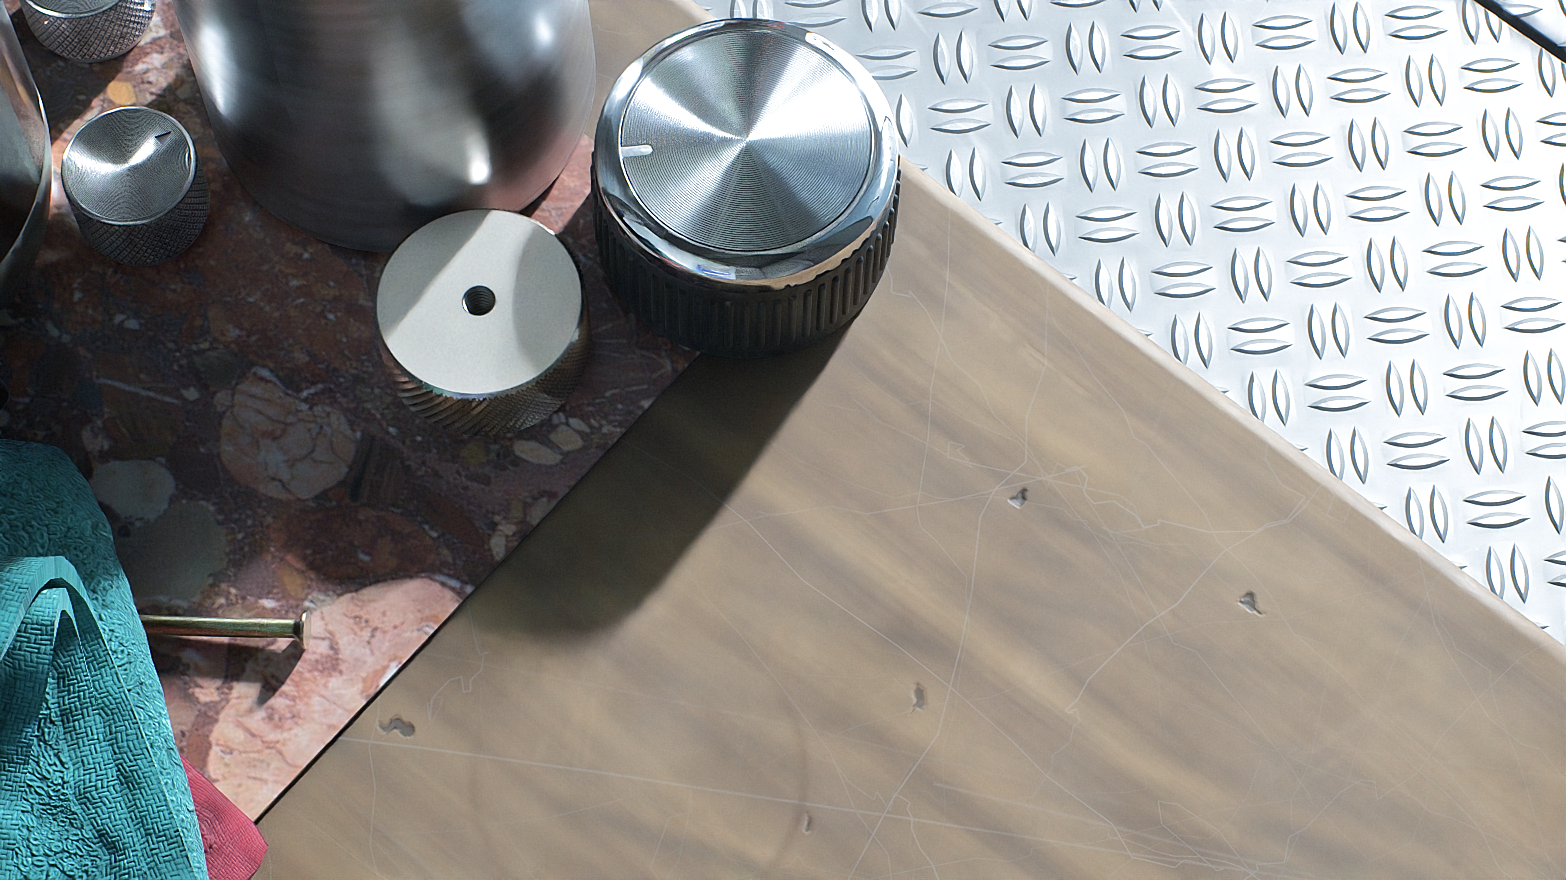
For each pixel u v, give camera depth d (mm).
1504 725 679
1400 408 1626
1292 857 670
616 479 701
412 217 704
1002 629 688
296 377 709
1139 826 673
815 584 692
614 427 704
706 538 696
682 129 692
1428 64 1693
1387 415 1625
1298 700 682
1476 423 1623
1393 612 688
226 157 719
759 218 684
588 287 715
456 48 657
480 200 706
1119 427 704
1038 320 713
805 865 671
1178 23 1704
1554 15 1702
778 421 705
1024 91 1691
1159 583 691
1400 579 691
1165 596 690
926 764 678
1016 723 681
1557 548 1599
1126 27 1703
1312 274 1652
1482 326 1641
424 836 674
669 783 677
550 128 705
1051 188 1671
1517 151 1675
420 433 704
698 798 676
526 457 702
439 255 699
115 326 714
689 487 700
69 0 720
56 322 714
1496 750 677
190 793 637
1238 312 1646
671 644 688
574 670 686
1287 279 1652
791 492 700
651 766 679
